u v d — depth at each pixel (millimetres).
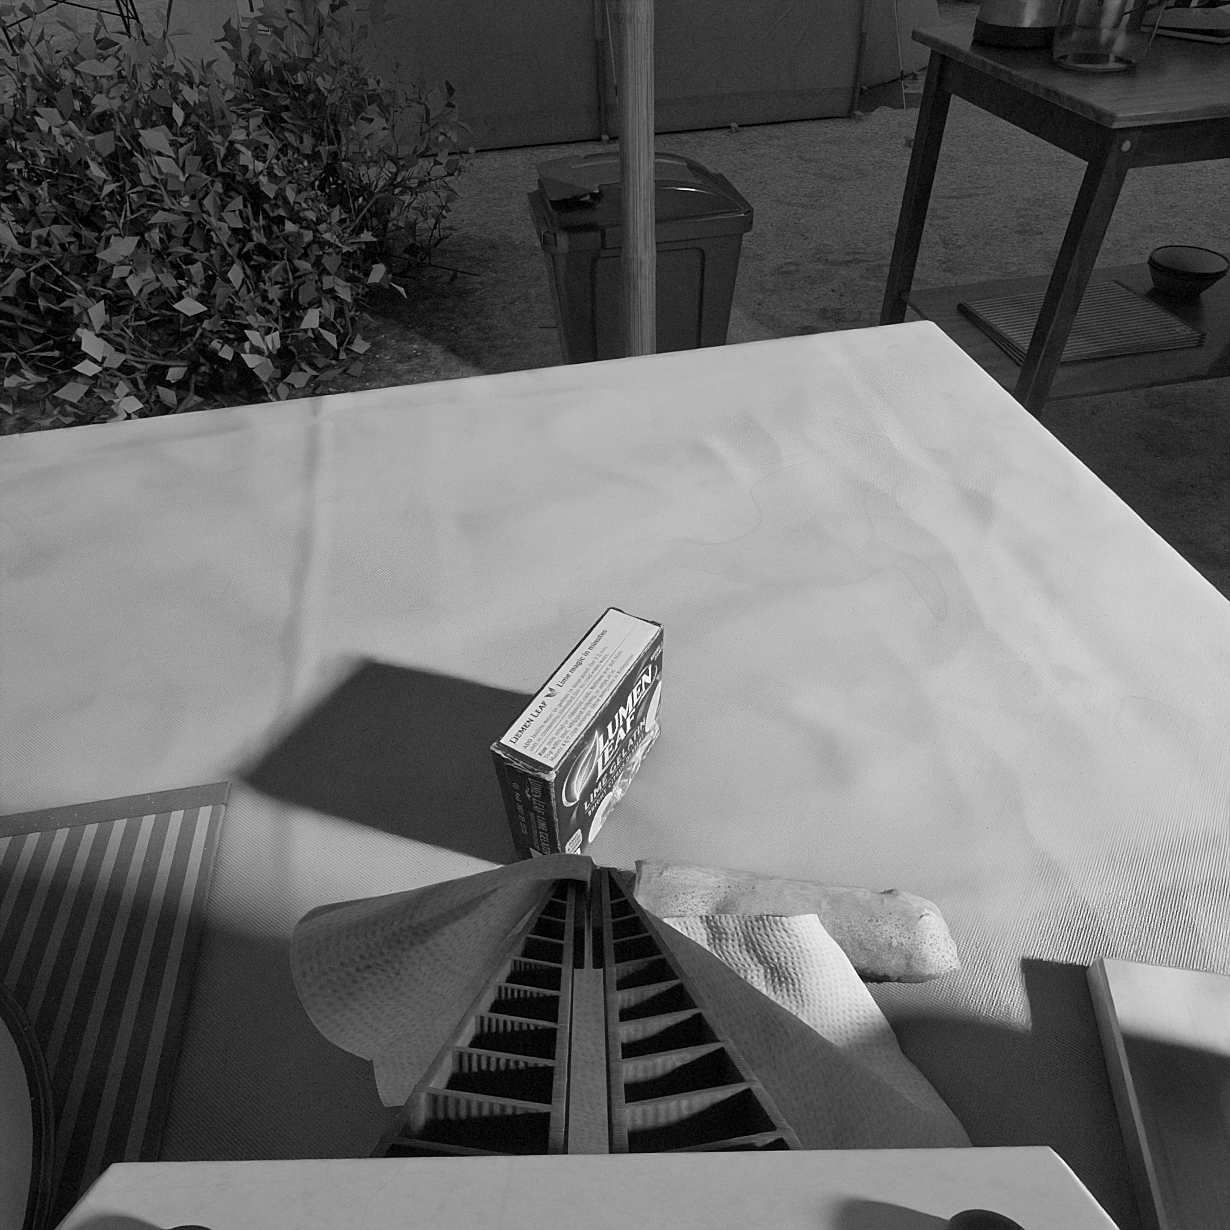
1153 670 417
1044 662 424
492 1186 66
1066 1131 277
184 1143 284
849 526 506
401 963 182
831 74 3556
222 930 338
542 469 561
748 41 3435
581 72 3381
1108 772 376
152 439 606
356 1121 287
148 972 322
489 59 3311
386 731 407
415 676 432
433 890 191
